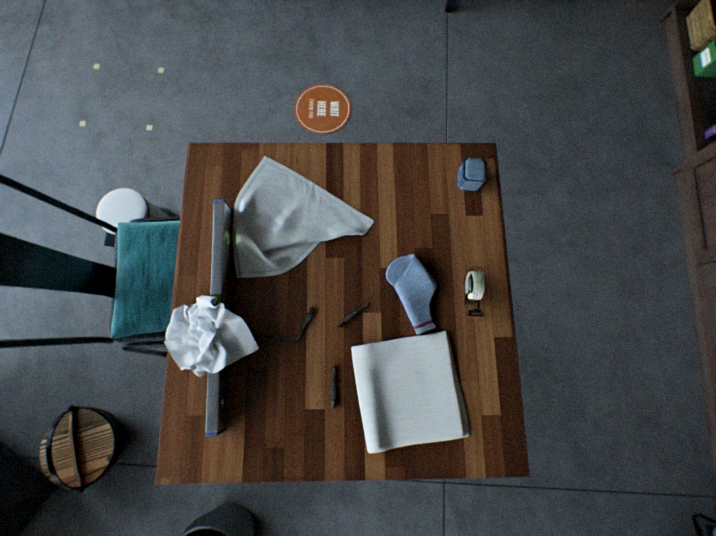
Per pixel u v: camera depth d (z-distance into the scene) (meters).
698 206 1.506
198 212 0.805
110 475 1.369
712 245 1.445
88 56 1.747
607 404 1.456
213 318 0.681
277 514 1.352
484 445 0.715
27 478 1.257
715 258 1.421
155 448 1.391
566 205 1.632
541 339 1.506
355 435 0.715
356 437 0.714
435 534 1.348
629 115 1.735
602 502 1.381
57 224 1.569
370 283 0.779
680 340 1.515
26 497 1.181
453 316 0.768
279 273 0.778
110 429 1.304
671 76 1.785
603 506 1.378
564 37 1.821
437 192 0.826
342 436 0.714
